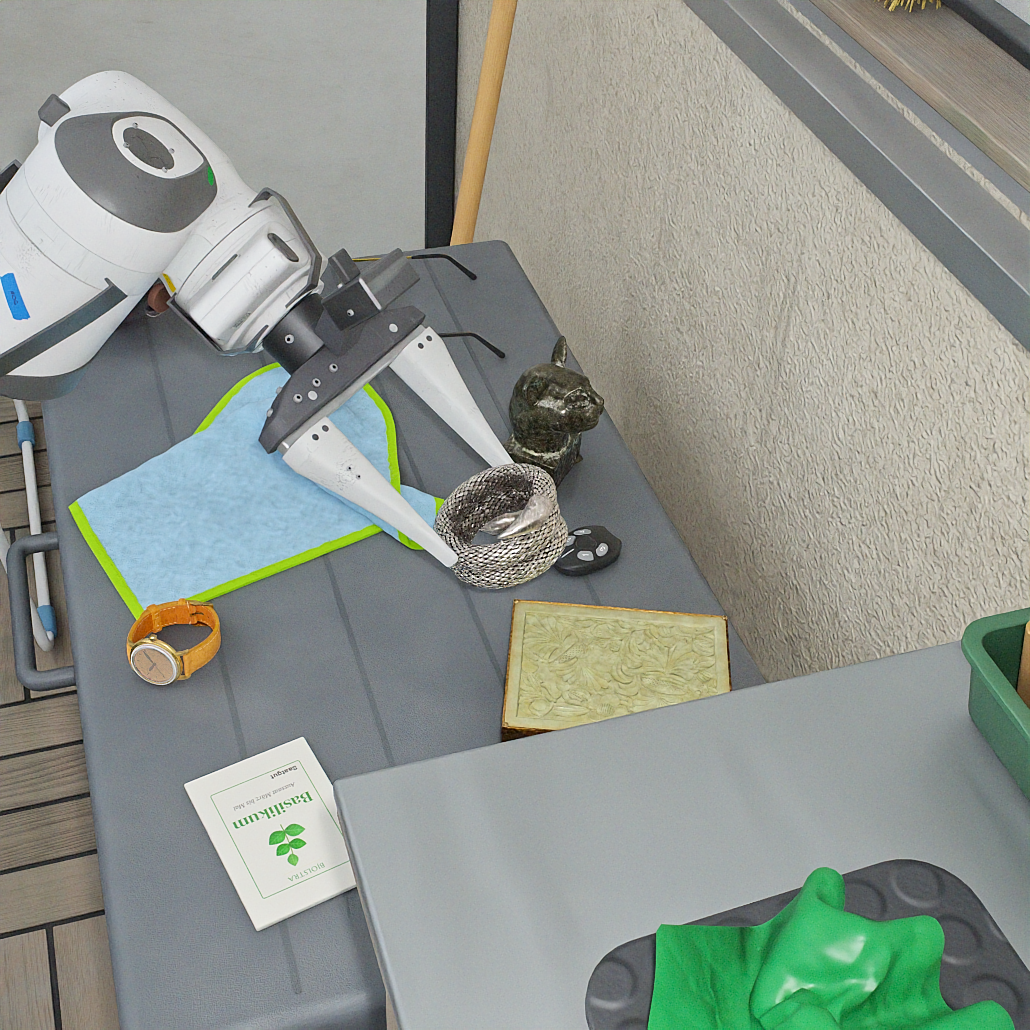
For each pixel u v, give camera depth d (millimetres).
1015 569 901
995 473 904
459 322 1263
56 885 1434
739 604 1330
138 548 1021
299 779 878
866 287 1015
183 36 1776
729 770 583
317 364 875
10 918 1403
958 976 513
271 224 859
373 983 783
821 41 1015
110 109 834
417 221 2060
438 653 967
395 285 831
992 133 846
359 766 893
